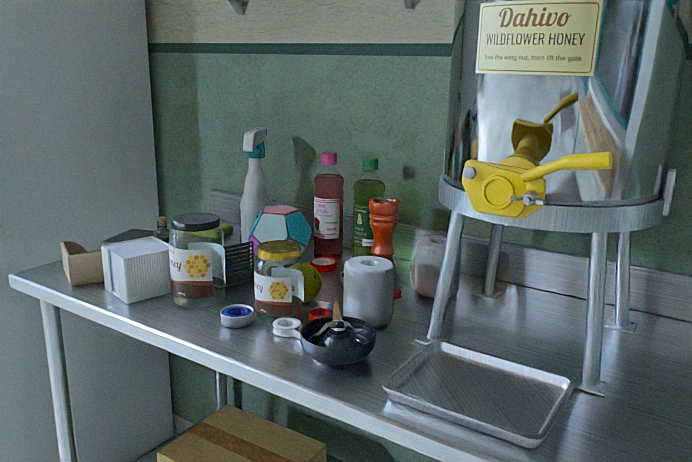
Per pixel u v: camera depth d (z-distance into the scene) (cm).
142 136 160.8
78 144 145.5
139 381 174.1
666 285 101.9
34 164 137.2
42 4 132.7
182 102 159.5
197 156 160.8
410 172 126.0
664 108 73.9
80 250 119.6
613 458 65.5
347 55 128.4
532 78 72.2
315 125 137.0
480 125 78.2
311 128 137.8
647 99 71.9
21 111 132.7
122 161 156.8
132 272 102.8
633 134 72.5
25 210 137.2
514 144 75.1
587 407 75.2
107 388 164.9
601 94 70.5
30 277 115.2
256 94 144.7
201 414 184.6
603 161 61.6
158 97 164.3
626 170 73.7
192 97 157.0
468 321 99.6
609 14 68.1
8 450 143.4
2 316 136.8
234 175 154.7
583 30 68.8
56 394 123.8
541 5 69.8
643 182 75.4
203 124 156.9
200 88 154.7
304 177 142.1
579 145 72.3
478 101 77.9
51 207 142.4
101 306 102.5
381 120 127.2
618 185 74.0
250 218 129.8
